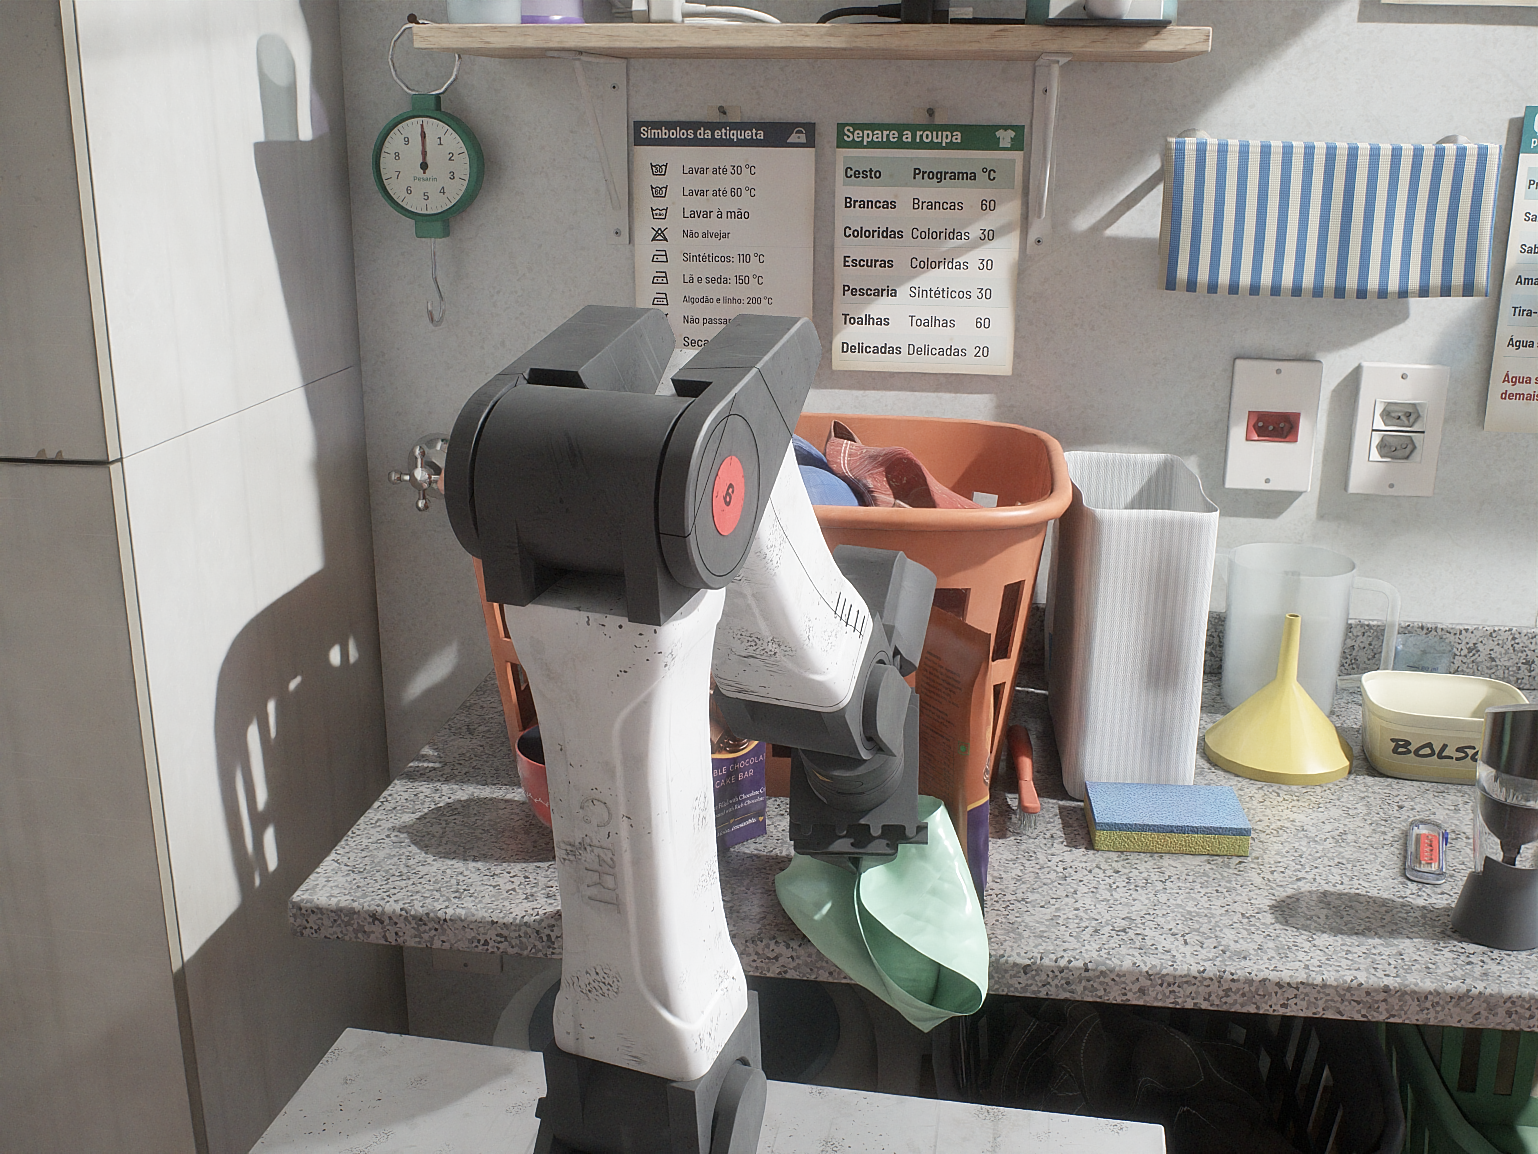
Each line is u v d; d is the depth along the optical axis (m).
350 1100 0.793
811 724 0.711
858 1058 1.320
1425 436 1.348
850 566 0.795
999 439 1.350
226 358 1.204
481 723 1.307
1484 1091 1.485
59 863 1.148
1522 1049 1.472
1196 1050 1.254
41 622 1.090
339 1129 0.769
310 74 1.327
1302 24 1.275
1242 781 1.206
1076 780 1.163
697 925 0.576
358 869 1.053
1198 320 1.357
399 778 1.198
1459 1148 1.110
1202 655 1.128
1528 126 1.268
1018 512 1.062
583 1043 0.586
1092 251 1.352
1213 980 0.938
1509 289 1.307
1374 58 1.275
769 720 0.720
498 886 1.033
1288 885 1.042
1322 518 1.393
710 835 0.579
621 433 0.485
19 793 1.135
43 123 0.983
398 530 1.518
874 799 0.850
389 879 1.040
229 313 1.205
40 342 1.027
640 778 0.527
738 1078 0.600
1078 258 1.355
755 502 0.524
